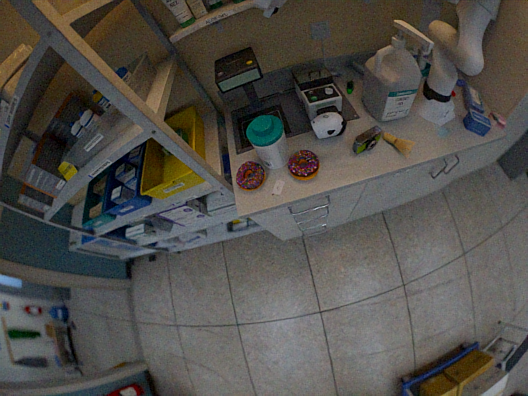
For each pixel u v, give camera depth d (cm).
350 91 67.2
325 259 134.9
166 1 27.6
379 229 130.7
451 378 50.4
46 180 41.2
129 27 38.2
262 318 131.4
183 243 151.4
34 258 70.4
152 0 32.6
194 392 116.6
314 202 74.4
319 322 120.3
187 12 32.4
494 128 44.6
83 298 191.1
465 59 23.8
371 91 55.0
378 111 57.3
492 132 44.7
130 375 109.0
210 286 150.1
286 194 62.1
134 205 73.2
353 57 70.4
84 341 166.0
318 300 126.2
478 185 110.7
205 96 78.2
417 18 44.7
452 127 52.3
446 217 115.6
